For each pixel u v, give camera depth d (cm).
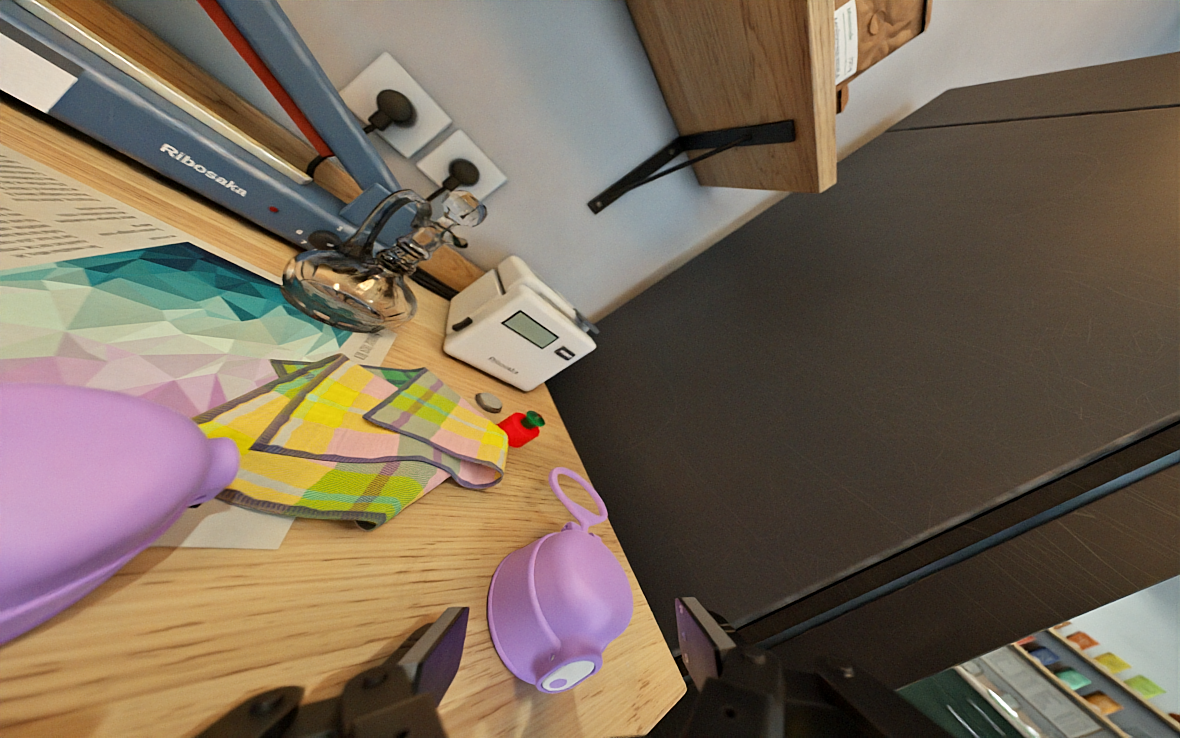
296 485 12.1
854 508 25.3
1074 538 19.3
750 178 43.5
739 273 49.7
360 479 13.5
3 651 6.3
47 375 9.8
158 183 20.4
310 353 18.1
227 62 29.2
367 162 24.5
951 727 178.3
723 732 5.1
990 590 19.7
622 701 15.0
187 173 20.2
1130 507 19.0
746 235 54.9
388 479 13.9
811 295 40.2
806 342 36.5
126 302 13.1
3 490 5.3
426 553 13.9
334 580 10.9
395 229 27.3
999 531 21.5
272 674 8.4
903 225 39.9
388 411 17.9
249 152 22.6
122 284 13.6
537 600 13.2
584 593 13.1
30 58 15.7
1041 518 21.6
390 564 12.5
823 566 24.1
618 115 43.0
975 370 27.0
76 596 6.8
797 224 50.0
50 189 14.7
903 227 39.7
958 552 23.5
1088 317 25.4
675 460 35.5
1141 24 63.1
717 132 40.5
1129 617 199.2
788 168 37.4
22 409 6.1
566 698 13.3
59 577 5.6
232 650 8.3
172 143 19.2
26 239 12.3
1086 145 34.4
